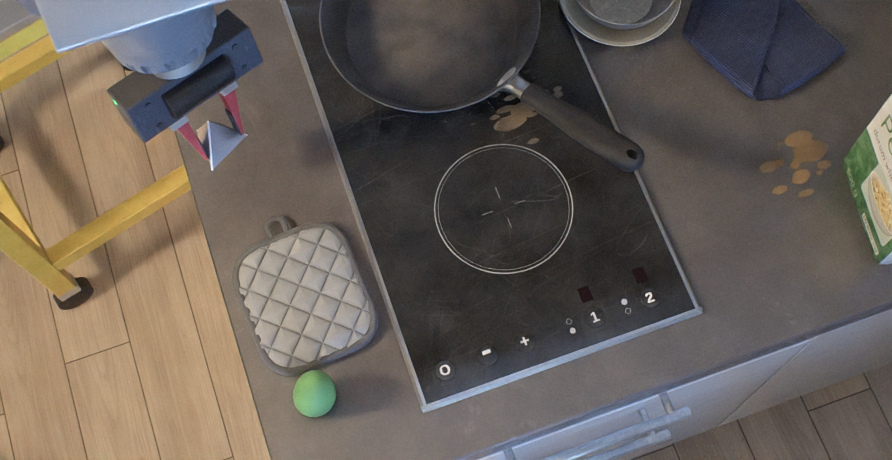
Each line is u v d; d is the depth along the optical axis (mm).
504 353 1099
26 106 2226
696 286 1122
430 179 1165
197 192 1172
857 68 1202
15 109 2224
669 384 1092
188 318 2065
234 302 1129
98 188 2160
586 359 1099
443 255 1135
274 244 1139
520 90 1153
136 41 911
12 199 1933
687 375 1092
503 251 1135
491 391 1091
